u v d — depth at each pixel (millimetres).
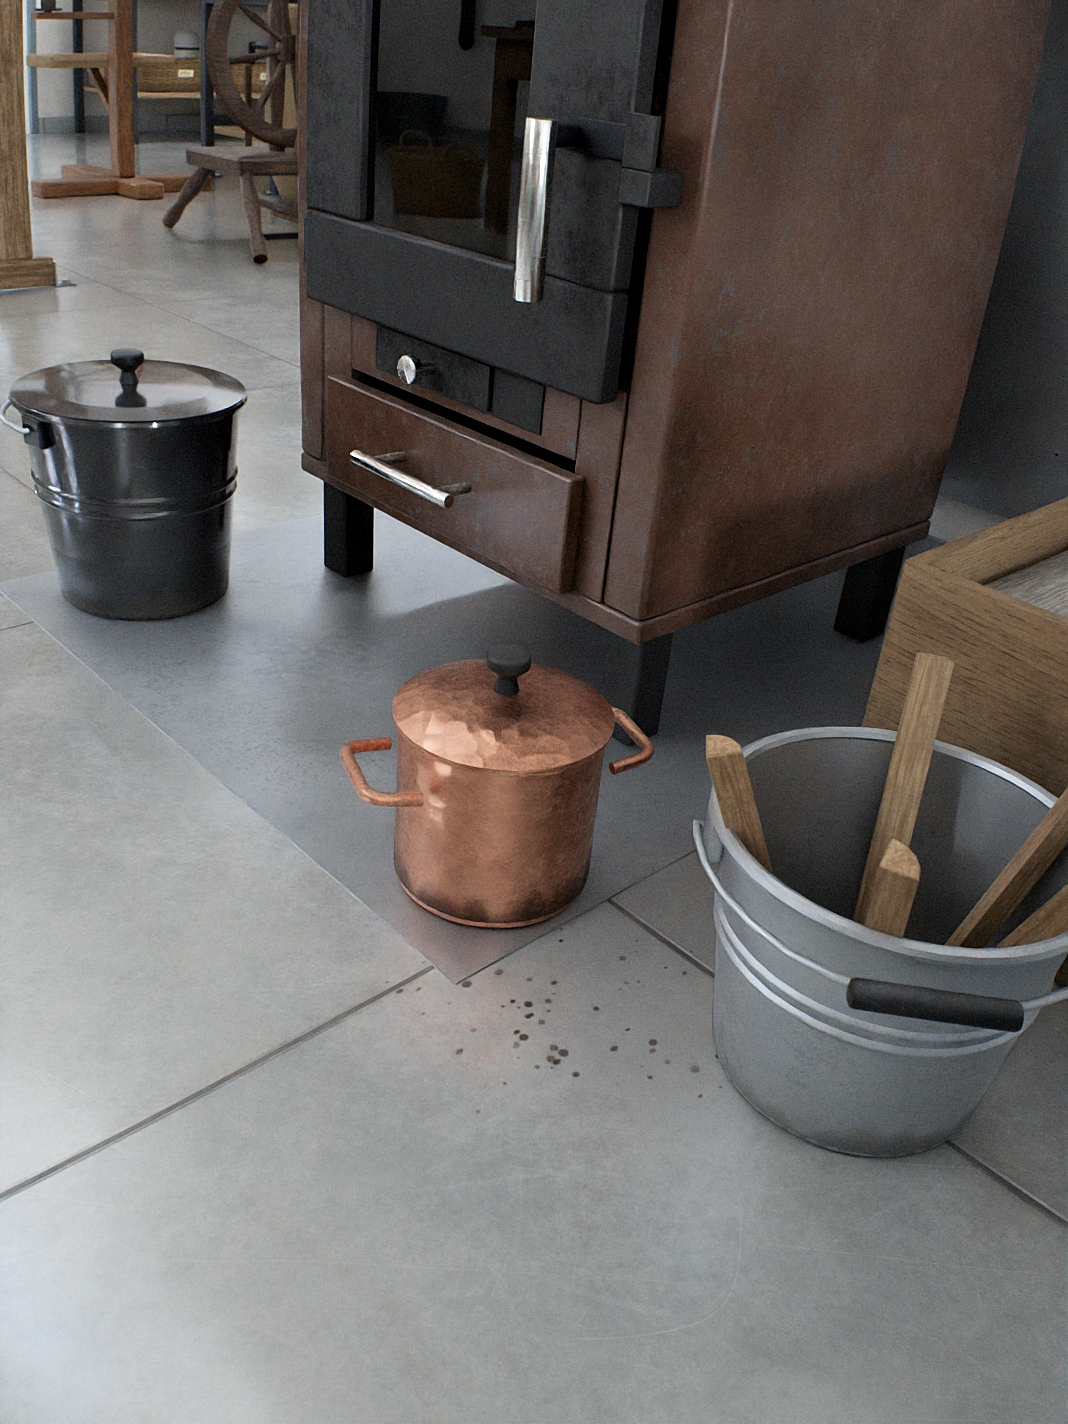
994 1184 650
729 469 929
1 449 1526
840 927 566
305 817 887
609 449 905
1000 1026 548
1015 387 1219
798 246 872
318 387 1164
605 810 930
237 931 775
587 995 752
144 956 748
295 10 3205
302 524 1391
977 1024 549
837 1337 563
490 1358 540
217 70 2706
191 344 2066
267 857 845
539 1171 633
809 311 915
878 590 1214
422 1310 558
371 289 1022
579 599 977
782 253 863
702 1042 726
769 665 1179
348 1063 686
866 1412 528
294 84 2866
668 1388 534
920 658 714
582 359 866
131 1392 506
